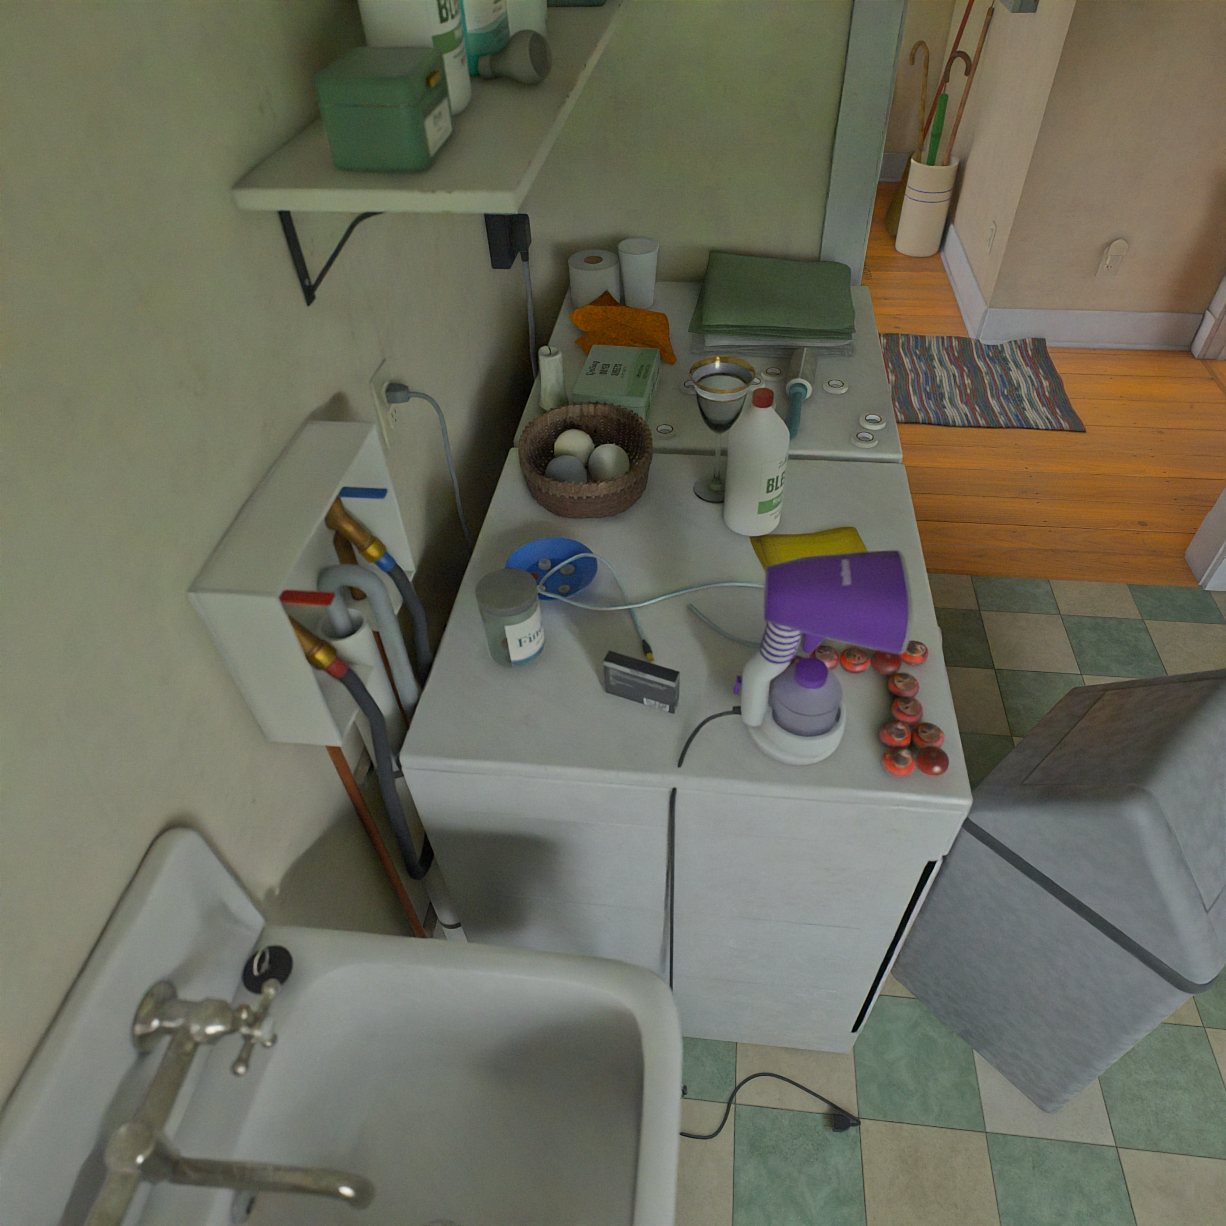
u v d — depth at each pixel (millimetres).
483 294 1735
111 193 684
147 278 733
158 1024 740
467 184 832
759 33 1680
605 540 1346
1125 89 2917
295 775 1052
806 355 1628
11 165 589
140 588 747
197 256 799
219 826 892
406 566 1168
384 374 1241
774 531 1351
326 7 1017
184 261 781
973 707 2236
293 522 880
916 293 3947
